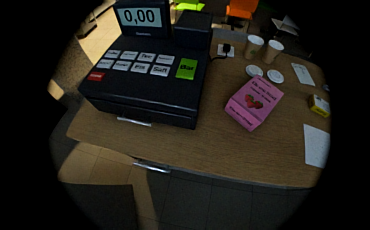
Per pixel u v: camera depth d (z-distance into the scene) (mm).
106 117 439
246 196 1115
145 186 1138
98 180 1137
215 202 1092
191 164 377
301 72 581
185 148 398
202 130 427
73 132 409
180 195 1114
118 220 734
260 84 429
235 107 407
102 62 371
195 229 990
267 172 369
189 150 395
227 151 397
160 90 329
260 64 589
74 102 1535
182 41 389
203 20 373
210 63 576
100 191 652
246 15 1825
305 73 581
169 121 385
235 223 1011
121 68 358
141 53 390
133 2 332
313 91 529
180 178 1180
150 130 422
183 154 389
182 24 357
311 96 488
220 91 503
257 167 375
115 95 321
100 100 357
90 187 579
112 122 431
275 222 997
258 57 613
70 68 1215
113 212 711
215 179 1182
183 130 425
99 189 648
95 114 444
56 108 1317
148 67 361
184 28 352
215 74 545
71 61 1186
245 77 543
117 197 815
